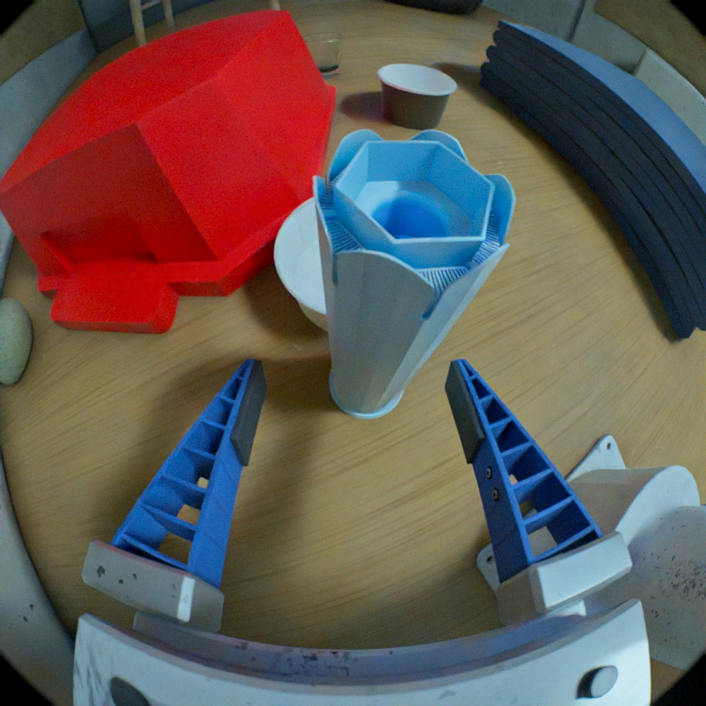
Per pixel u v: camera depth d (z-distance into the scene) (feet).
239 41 0.384
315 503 0.519
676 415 0.553
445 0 1.415
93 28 1.601
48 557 0.405
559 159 0.832
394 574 0.476
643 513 0.273
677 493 0.272
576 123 0.681
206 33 0.448
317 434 0.558
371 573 0.477
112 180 0.374
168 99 0.305
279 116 0.520
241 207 0.538
